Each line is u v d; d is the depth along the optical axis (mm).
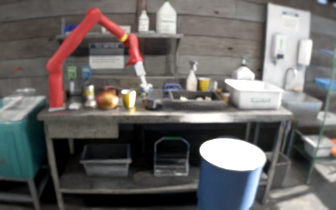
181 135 2608
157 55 2317
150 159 2358
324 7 2283
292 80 2375
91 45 2217
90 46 2219
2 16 2005
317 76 2550
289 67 2254
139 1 2123
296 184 2370
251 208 2061
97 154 2218
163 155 2438
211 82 2346
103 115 1631
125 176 2060
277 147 1905
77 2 2071
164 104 1871
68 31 1877
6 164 1706
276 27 2179
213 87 2187
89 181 1970
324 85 2188
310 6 2271
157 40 2270
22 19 2050
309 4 2262
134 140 2566
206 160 1439
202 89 2238
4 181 2222
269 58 2276
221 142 1706
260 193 2263
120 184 1961
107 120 1674
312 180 2419
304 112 2064
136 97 2022
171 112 1710
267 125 2680
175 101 1728
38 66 2221
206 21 2252
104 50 2247
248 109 1830
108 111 1691
